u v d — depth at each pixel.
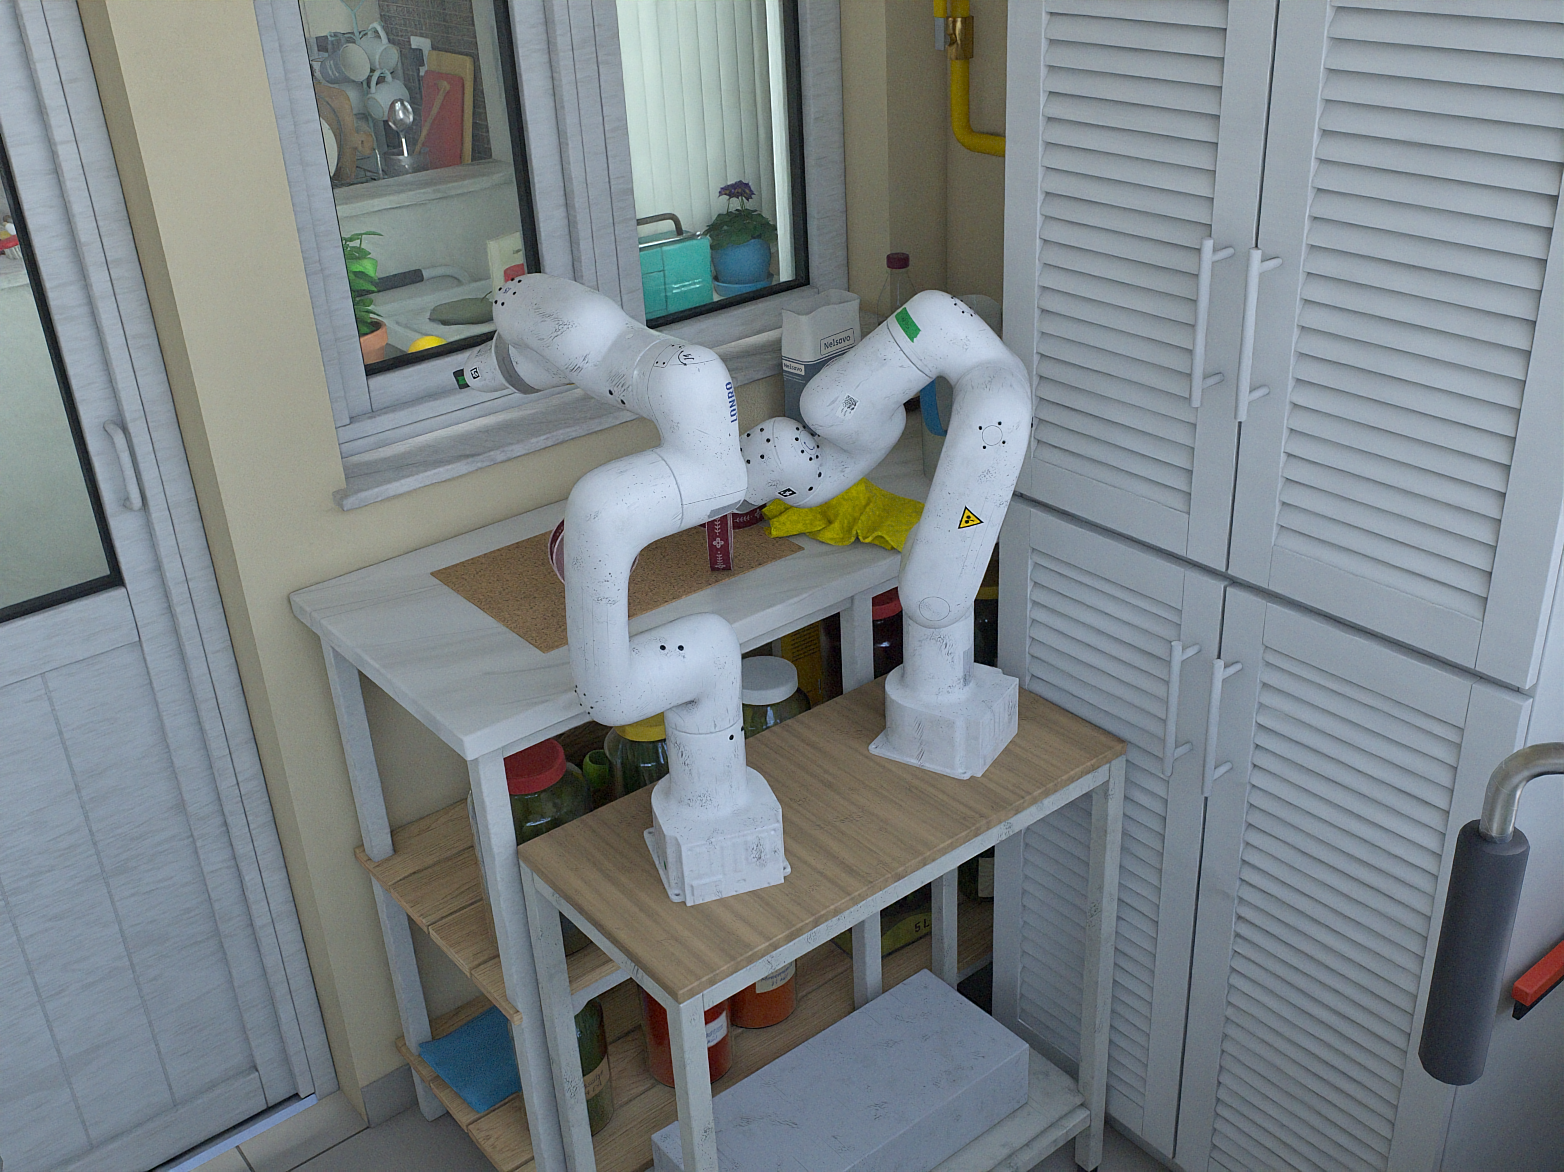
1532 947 1.647
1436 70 1.294
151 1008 2.136
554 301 1.453
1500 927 0.606
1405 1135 1.701
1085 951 1.955
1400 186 1.355
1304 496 1.539
